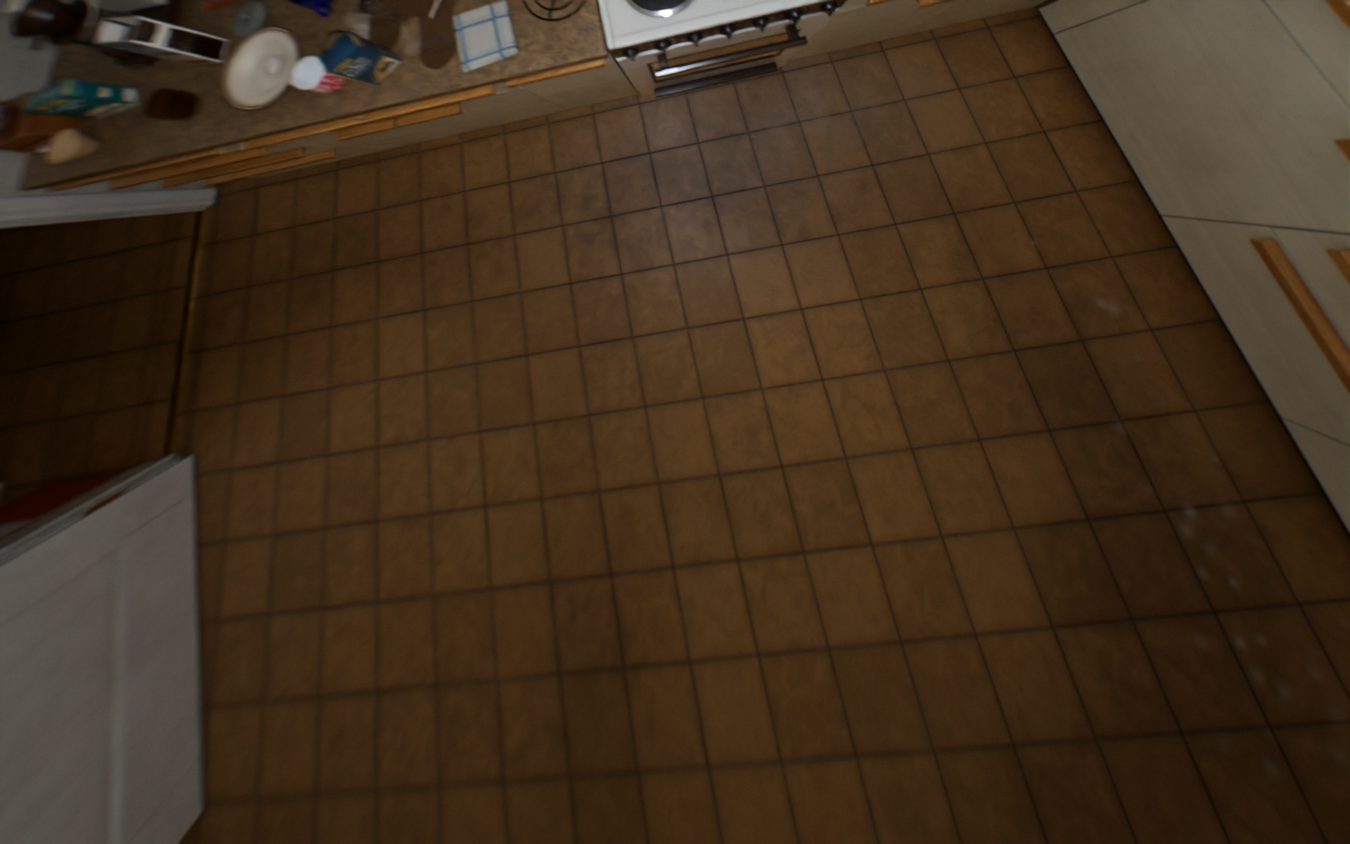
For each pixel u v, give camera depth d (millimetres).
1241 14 1096
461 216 1872
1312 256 1074
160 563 1533
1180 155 1306
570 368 1624
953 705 1211
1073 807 1124
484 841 1275
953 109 1690
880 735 1216
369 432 1666
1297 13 1001
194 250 2023
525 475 1541
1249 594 1188
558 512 1493
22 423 1898
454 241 1843
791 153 1736
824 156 1712
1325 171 1017
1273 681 1135
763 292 1600
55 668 1263
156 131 1240
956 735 1193
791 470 1427
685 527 1425
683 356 1577
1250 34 1088
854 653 1274
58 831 1166
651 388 1562
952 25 1791
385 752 1371
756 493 1423
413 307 1785
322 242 1937
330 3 1258
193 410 1798
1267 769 1094
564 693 1347
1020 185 1575
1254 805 1080
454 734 1358
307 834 1341
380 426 1666
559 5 1156
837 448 1426
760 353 1542
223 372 1827
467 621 1440
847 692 1252
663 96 1894
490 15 1168
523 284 1744
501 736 1340
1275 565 1197
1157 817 1098
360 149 1792
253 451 1711
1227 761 1108
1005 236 1534
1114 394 1359
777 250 1636
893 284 1543
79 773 1228
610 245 1737
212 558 1618
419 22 1208
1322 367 1105
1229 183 1204
